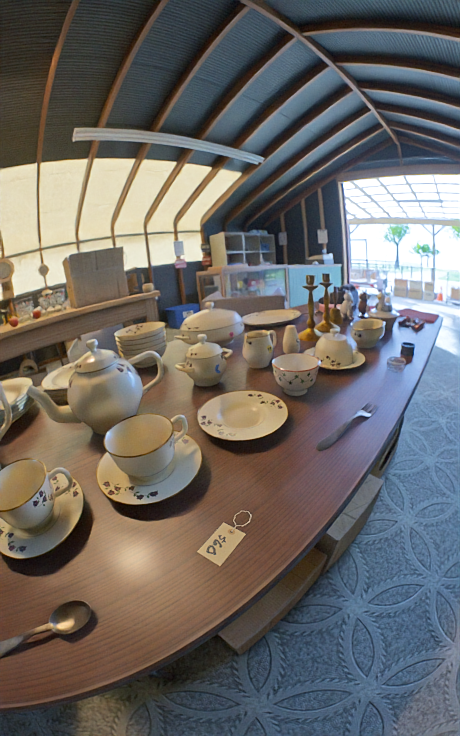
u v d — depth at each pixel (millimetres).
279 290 2290
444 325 3348
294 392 475
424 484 923
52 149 1650
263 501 260
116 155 2214
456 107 962
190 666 394
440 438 1174
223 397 461
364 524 803
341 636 434
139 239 3999
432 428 1275
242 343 812
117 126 1780
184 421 337
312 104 2057
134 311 1793
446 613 349
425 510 792
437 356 2262
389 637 370
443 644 249
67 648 92
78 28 491
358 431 350
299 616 539
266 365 619
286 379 451
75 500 245
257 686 321
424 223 5533
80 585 157
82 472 315
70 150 1800
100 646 103
